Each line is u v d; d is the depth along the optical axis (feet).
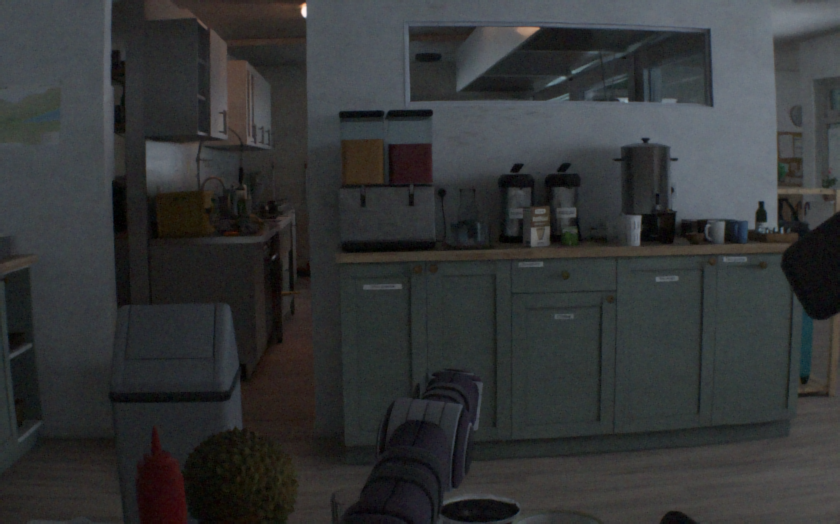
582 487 11.509
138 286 17.772
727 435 13.023
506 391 12.532
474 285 12.388
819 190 14.857
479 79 30.785
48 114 13.294
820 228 1.575
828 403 14.797
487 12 13.575
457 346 12.455
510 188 13.258
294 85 35.436
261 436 3.857
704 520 10.088
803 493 10.639
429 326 12.378
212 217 17.872
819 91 27.268
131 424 8.293
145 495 3.093
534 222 12.518
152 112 17.459
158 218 17.749
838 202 14.898
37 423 13.183
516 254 12.290
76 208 13.468
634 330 12.592
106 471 12.229
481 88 30.819
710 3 13.766
